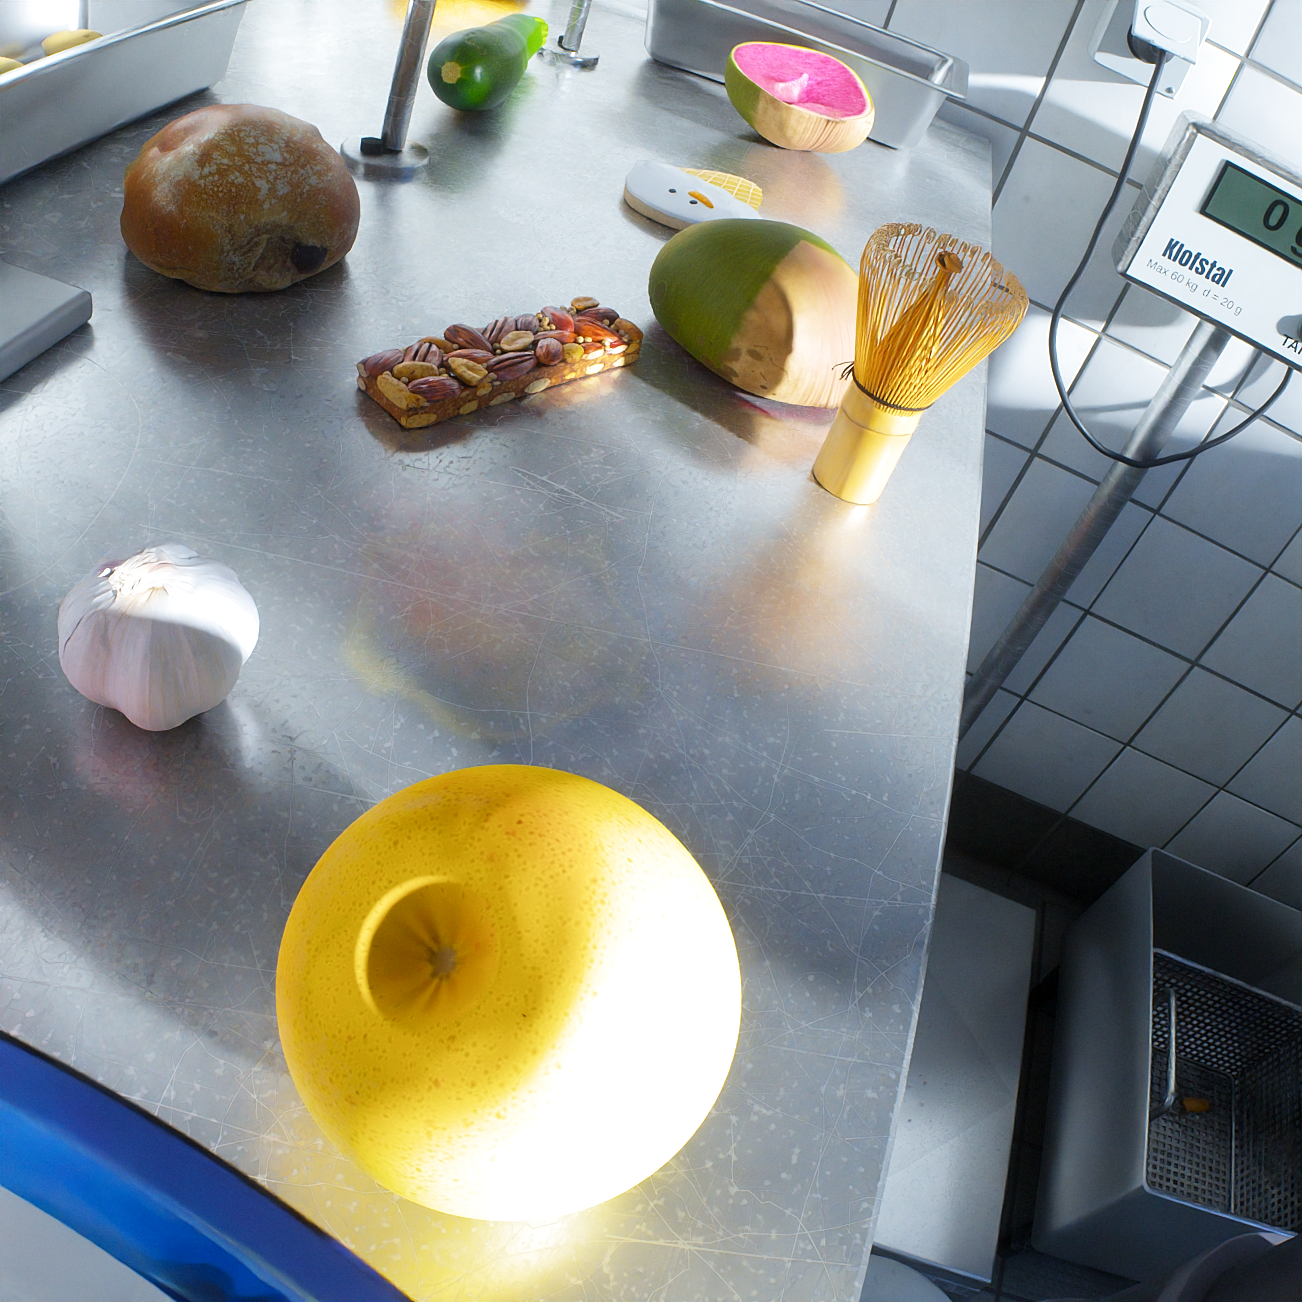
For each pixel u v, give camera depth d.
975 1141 1.099
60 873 0.242
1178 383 0.909
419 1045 0.162
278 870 0.257
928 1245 1.005
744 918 0.276
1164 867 1.178
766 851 0.293
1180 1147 1.105
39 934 0.230
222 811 0.265
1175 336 0.950
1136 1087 0.960
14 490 0.324
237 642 0.266
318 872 0.187
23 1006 0.218
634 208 0.566
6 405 0.351
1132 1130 0.928
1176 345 0.955
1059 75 0.843
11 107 0.421
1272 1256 0.336
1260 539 1.040
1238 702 1.170
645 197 0.560
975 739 1.353
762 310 0.426
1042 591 1.104
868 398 0.388
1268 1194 1.003
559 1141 0.158
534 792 0.183
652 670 0.331
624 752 0.306
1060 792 1.356
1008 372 1.043
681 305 0.449
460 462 0.380
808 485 0.419
